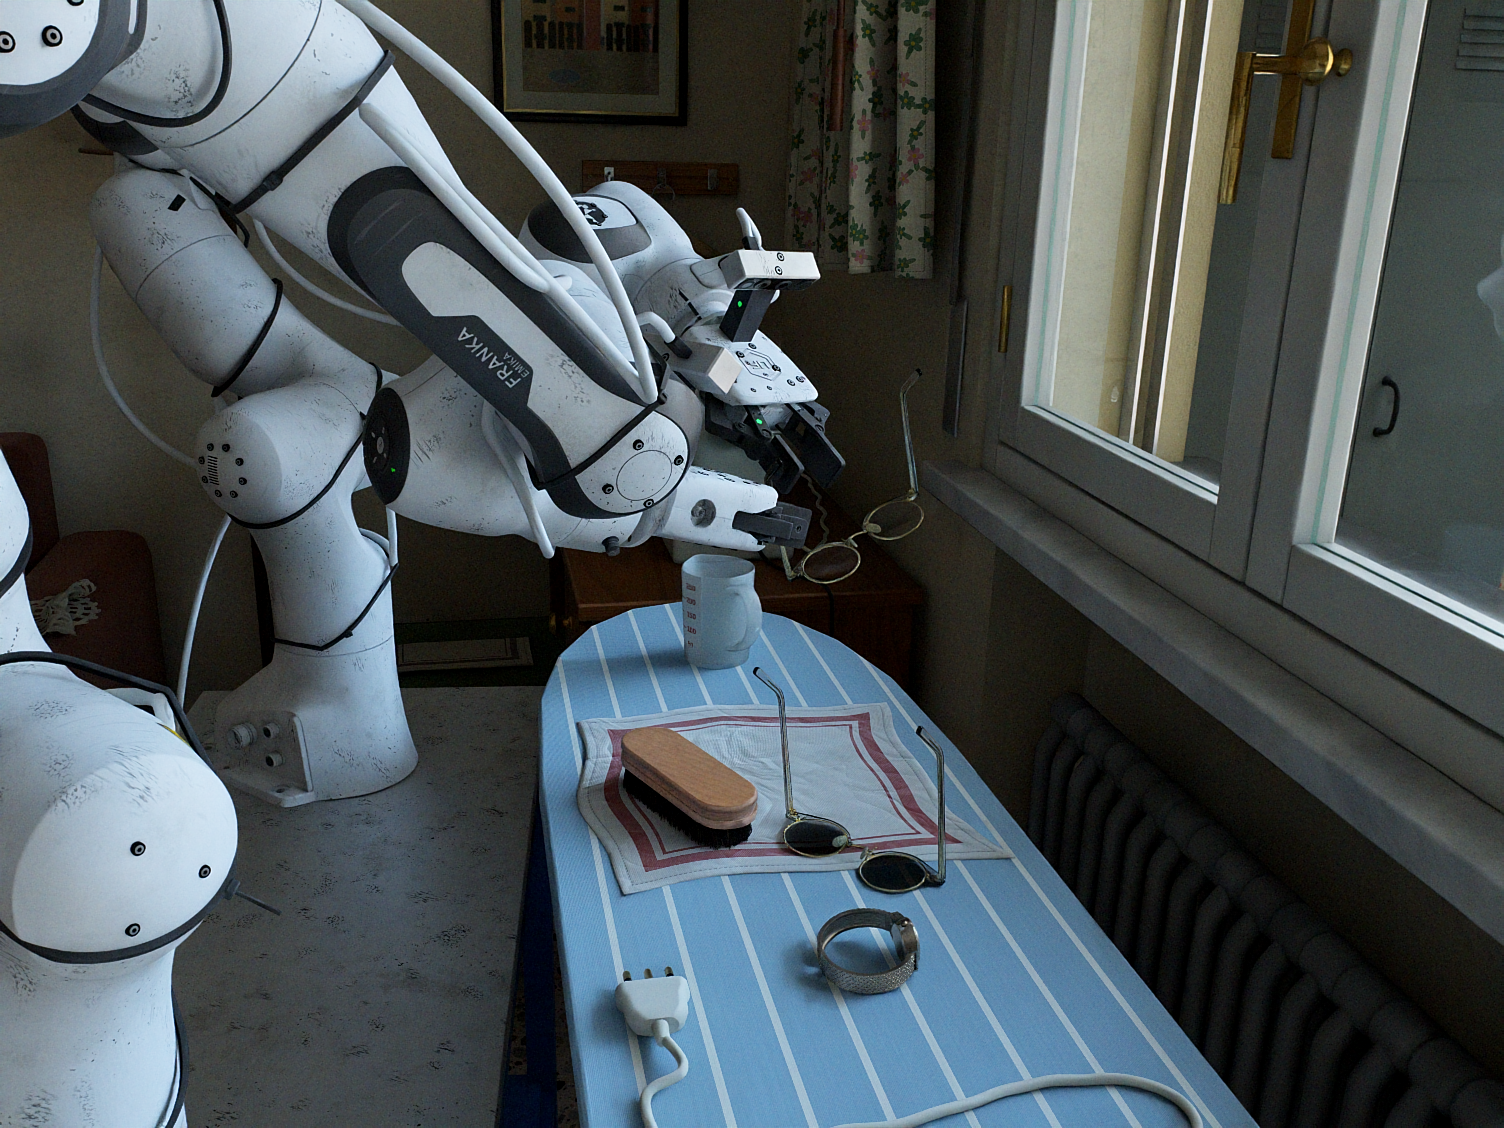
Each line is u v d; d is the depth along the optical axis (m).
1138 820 1.479
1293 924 1.142
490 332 0.652
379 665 1.268
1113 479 1.362
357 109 0.596
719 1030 0.780
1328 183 1.005
